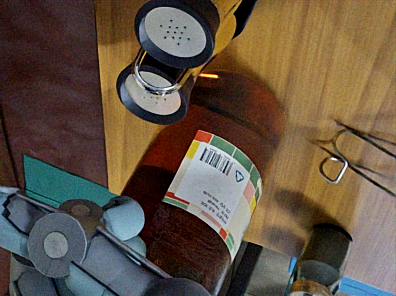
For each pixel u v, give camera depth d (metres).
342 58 0.559
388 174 0.639
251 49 0.592
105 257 0.234
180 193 0.551
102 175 1.352
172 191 0.552
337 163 0.657
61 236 0.235
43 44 1.127
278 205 0.742
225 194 0.562
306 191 0.706
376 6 0.506
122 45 0.651
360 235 0.724
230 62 0.614
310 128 0.636
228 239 0.560
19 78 1.221
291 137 0.656
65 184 1.428
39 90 1.226
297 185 0.705
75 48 1.106
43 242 0.237
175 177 0.558
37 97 1.243
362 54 0.547
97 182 1.378
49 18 1.074
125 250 0.238
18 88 1.245
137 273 0.231
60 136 1.308
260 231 0.791
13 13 1.096
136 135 0.748
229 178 0.568
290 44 0.571
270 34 0.571
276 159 0.688
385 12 0.507
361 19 0.521
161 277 0.233
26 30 1.116
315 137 0.643
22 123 1.324
